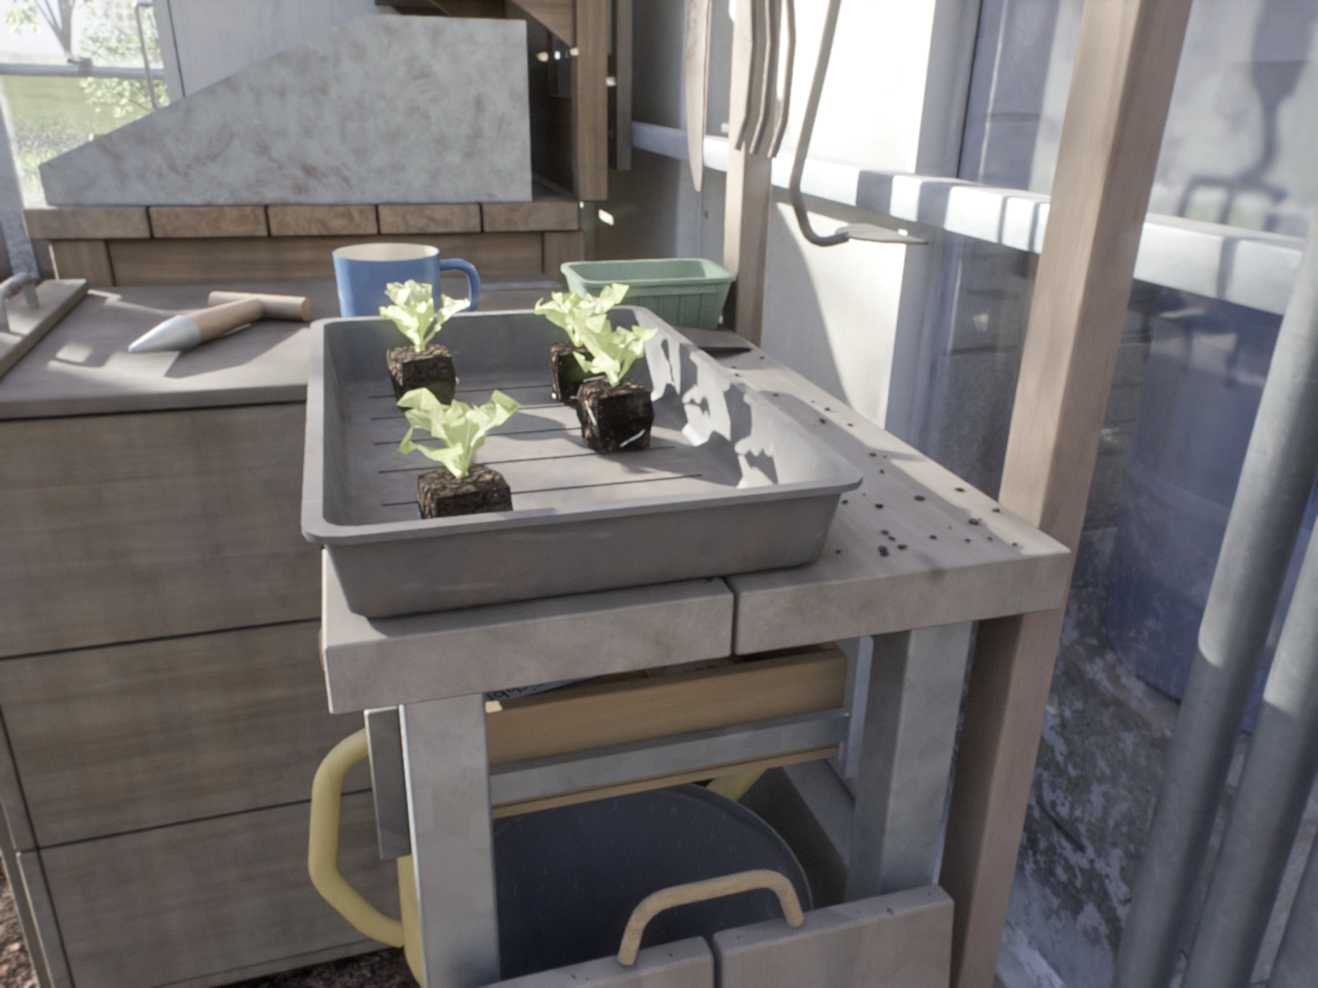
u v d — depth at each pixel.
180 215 1.362
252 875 1.166
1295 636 0.440
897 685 0.569
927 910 0.591
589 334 0.616
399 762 0.565
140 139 1.334
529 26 1.803
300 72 1.357
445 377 0.695
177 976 1.189
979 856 0.637
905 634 0.554
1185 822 0.516
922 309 0.924
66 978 1.148
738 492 0.451
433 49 1.391
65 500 0.952
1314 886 0.445
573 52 1.456
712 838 0.892
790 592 0.477
